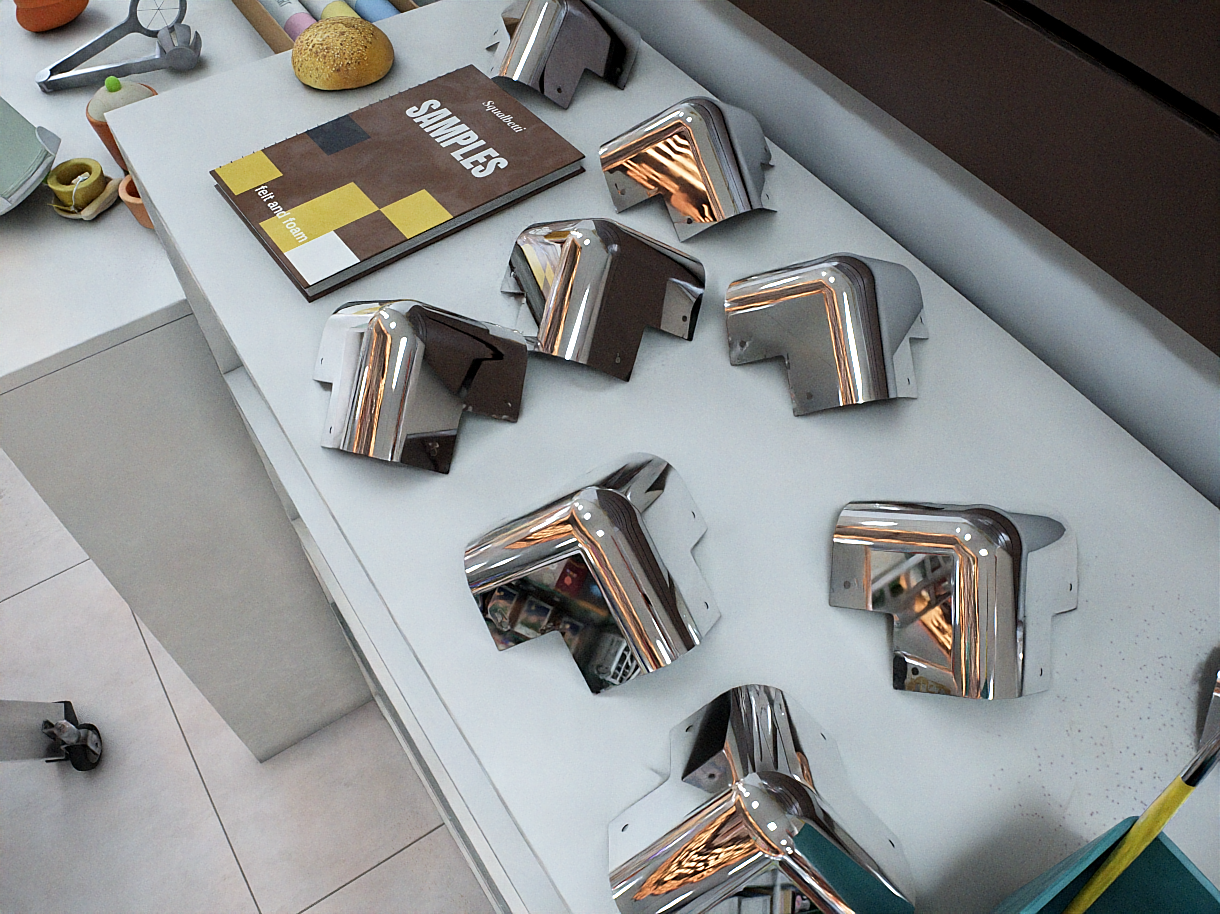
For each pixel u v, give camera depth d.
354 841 1.507
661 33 0.756
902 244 0.634
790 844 0.344
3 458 1.944
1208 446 0.502
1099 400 0.552
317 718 1.582
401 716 0.989
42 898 1.445
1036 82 0.472
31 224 0.950
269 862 1.486
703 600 0.452
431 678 0.443
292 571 1.269
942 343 0.570
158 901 1.448
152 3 1.206
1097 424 0.534
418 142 0.659
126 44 1.148
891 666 0.448
